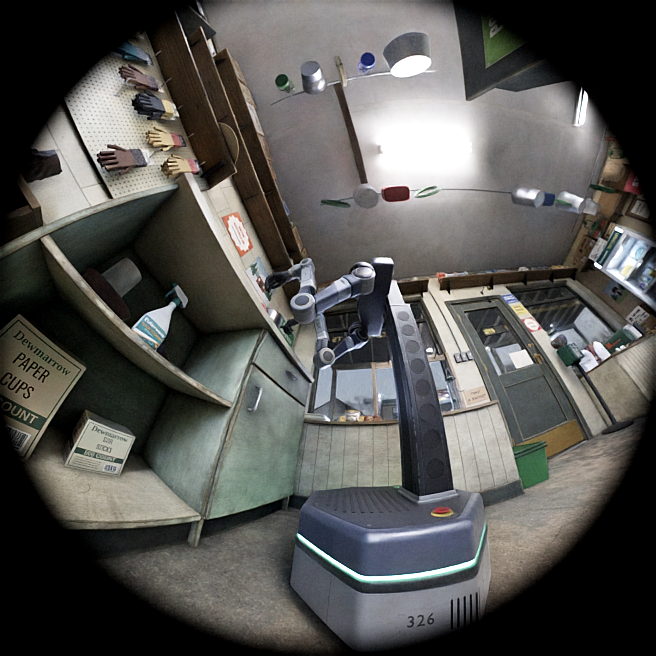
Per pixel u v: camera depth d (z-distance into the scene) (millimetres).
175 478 281
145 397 456
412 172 1457
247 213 1408
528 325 1265
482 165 1120
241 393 521
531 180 946
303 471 761
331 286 650
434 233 1963
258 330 736
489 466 460
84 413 152
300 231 2219
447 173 1347
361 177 1607
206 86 476
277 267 1844
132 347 253
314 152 1437
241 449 431
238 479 366
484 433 597
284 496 546
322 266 2610
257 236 1587
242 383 551
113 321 179
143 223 352
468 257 2087
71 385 118
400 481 599
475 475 464
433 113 882
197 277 559
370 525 163
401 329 665
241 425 468
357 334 962
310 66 560
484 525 126
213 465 323
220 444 377
